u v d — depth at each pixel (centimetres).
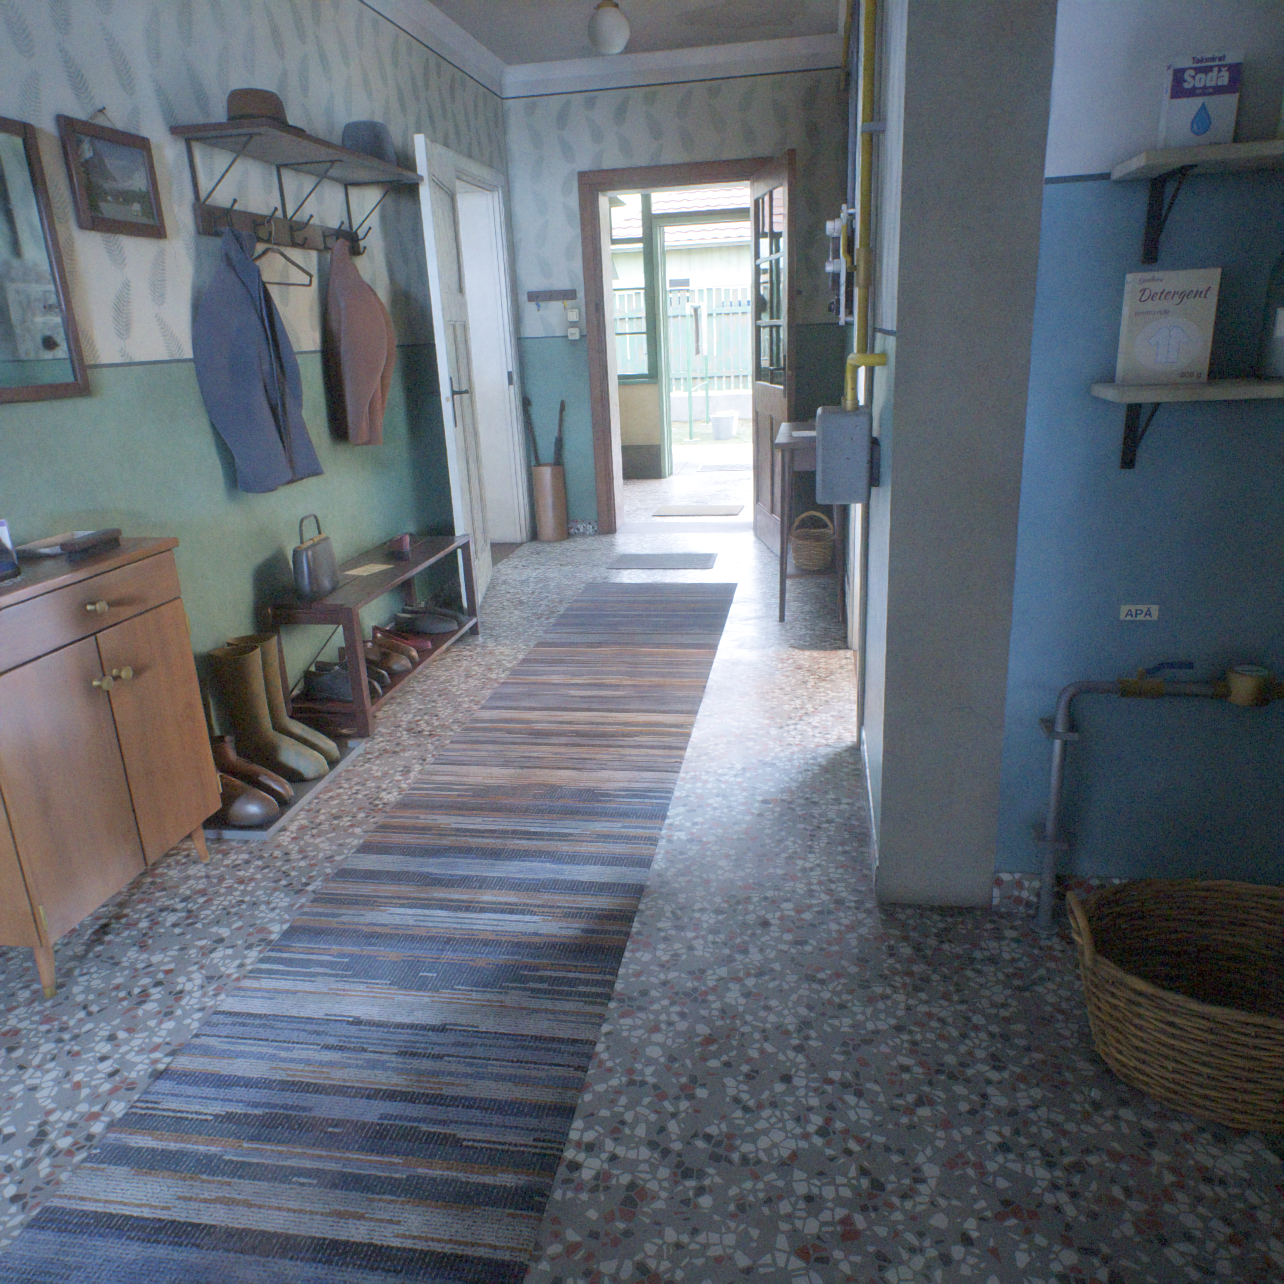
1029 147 178.0
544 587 524.8
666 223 813.6
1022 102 176.1
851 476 237.0
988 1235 145.9
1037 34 172.7
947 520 200.3
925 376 192.7
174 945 225.8
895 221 196.1
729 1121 168.5
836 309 422.4
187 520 296.4
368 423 384.8
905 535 202.6
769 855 251.2
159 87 283.1
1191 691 195.2
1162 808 210.8
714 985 203.0
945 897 225.9
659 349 845.1
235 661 294.9
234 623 320.6
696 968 208.6
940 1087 173.8
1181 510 192.1
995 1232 146.3
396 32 439.2
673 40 537.2
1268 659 197.8
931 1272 140.7
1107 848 215.6
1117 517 194.5
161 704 235.5
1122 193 177.7
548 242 604.3
